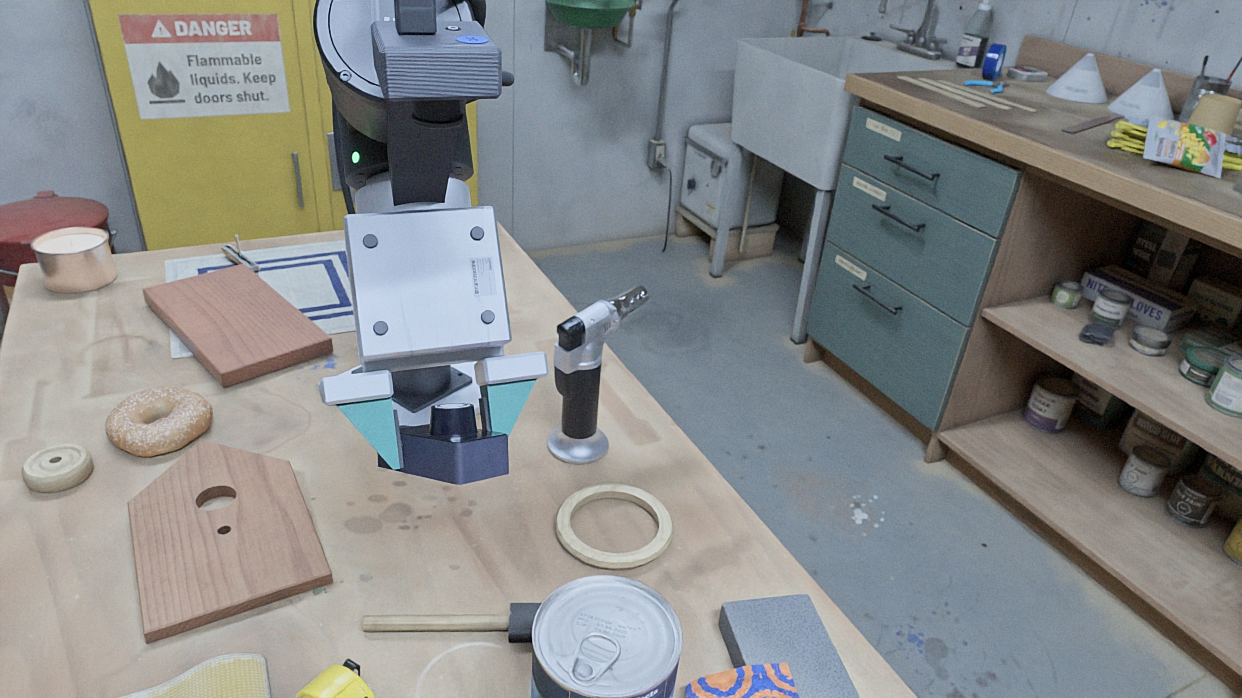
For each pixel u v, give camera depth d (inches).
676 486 30.62
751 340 109.14
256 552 25.67
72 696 21.62
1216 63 79.45
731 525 29.05
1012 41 98.44
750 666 22.63
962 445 85.14
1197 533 76.07
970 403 86.84
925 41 107.16
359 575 25.84
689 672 23.69
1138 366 72.11
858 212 90.93
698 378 100.22
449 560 26.66
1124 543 74.15
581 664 18.43
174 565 24.98
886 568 75.21
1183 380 70.61
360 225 14.03
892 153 85.02
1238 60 77.75
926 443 91.97
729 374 101.53
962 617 70.89
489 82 10.15
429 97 10.02
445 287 14.38
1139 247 84.40
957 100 80.58
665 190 133.32
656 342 106.84
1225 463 77.04
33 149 92.68
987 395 87.56
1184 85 81.66
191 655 22.94
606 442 32.23
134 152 80.39
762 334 110.75
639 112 124.35
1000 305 80.47
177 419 30.09
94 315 37.80
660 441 32.87
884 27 115.80
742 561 27.60
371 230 14.08
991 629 69.99
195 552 25.49
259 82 82.25
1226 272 80.76
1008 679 65.73
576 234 129.88
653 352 104.64
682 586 26.45
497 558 26.89
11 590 24.36
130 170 80.99
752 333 110.78
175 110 80.18
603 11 99.88
